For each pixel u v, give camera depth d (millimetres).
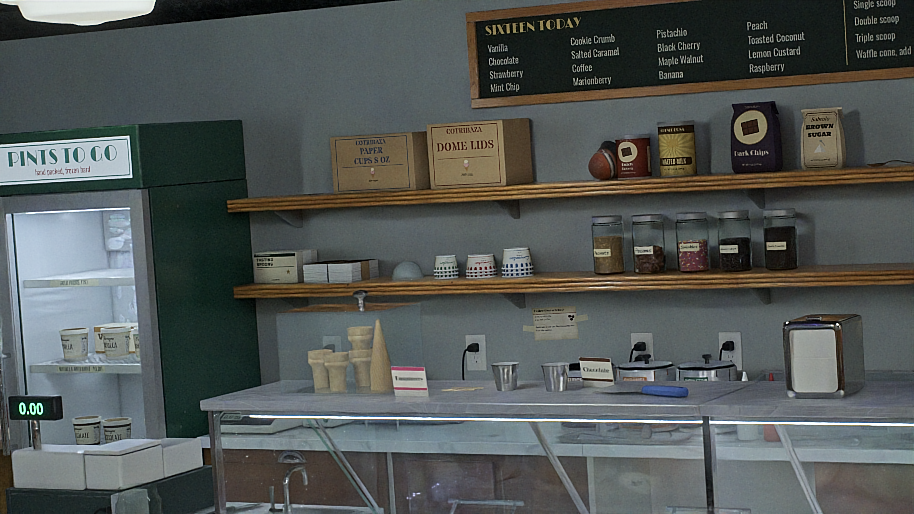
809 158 5719
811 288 5916
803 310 5934
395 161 6286
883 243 5802
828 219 5874
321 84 6663
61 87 7183
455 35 6409
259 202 6525
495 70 6335
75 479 4943
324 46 6645
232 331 6734
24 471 5019
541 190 6032
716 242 6046
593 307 6259
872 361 5847
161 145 6425
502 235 6389
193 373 6540
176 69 6937
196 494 5117
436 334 6535
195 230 6569
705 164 6042
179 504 5054
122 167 6362
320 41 6651
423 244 6529
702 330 6092
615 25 6127
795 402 3757
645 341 6178
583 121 6221
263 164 6799
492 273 6256
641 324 6186
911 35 5697
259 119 6792
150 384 6381
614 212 6197
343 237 6672
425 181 6314
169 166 6458
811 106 5870
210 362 6622
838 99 5829
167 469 5032
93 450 4911
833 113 5710
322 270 6485
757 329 6007
